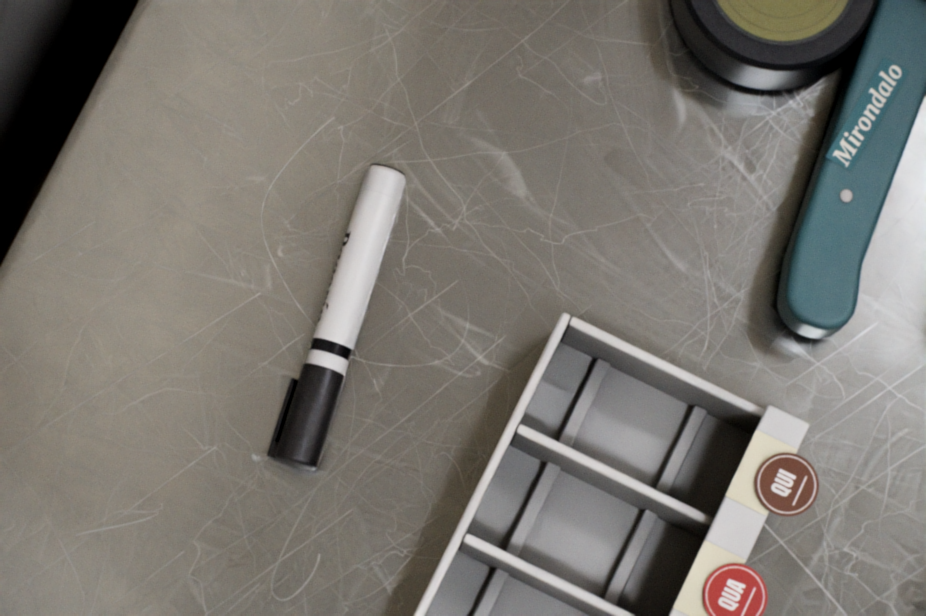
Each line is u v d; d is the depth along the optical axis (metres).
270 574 0.967
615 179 1.005
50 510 0.968
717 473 0.978
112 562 0.965
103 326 0.983
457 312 0.991
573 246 0.999
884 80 0.985
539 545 0.969
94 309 0.984
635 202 1.003
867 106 0.982
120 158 0.997
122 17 1.457
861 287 1.001
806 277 0.968
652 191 1.005
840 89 1.017
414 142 1.004
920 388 0.994
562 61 1.013
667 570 0.969
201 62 1.006
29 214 0.993
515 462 0.975
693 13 0.984
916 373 0.995
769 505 0.922
